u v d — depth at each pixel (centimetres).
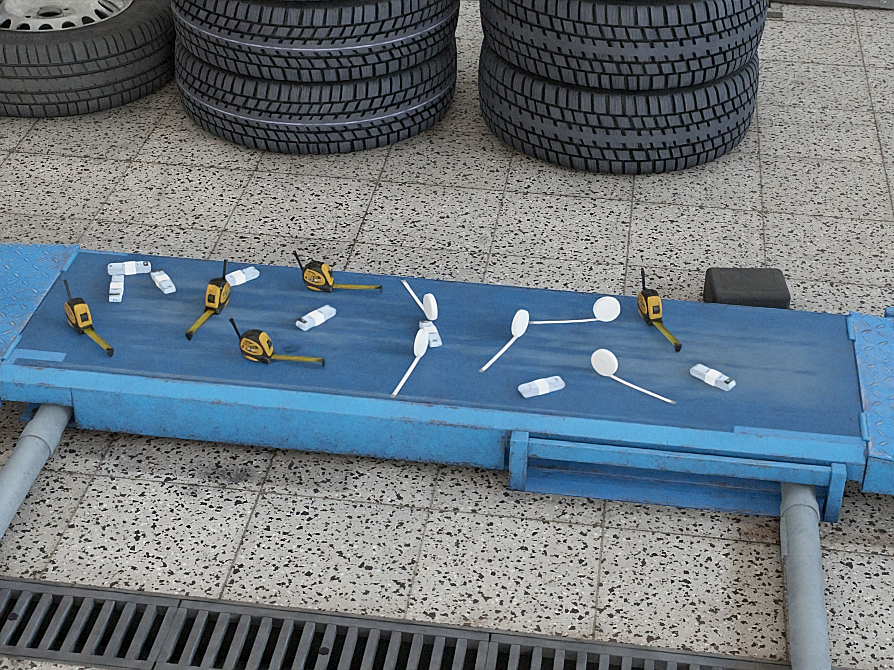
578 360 295.2
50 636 251.8
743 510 280.2
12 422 298.8
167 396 287.1
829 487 274.3
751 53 385.8
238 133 393.1
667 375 291.5
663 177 386.7
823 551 271.9
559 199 376.4
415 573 265.4
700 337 302.4
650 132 379.0
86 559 266.9
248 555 268.5
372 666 249.7
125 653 264.2
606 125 377.4
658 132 378.4
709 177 387.1
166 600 259.0
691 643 252.7
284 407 284.8
